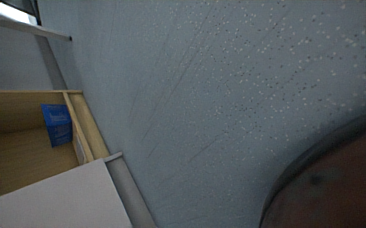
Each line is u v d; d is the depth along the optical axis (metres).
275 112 0.167
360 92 0.121
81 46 0.651
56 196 0.349
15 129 0.728
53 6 0.901
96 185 0.411
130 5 0.326
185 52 0.242
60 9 0.790
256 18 0.162
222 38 0.194
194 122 0.259
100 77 0.556
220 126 0.223
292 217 0.093
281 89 0.159
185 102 0.265
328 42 0.128
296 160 0.137
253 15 0.164
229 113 0.208
